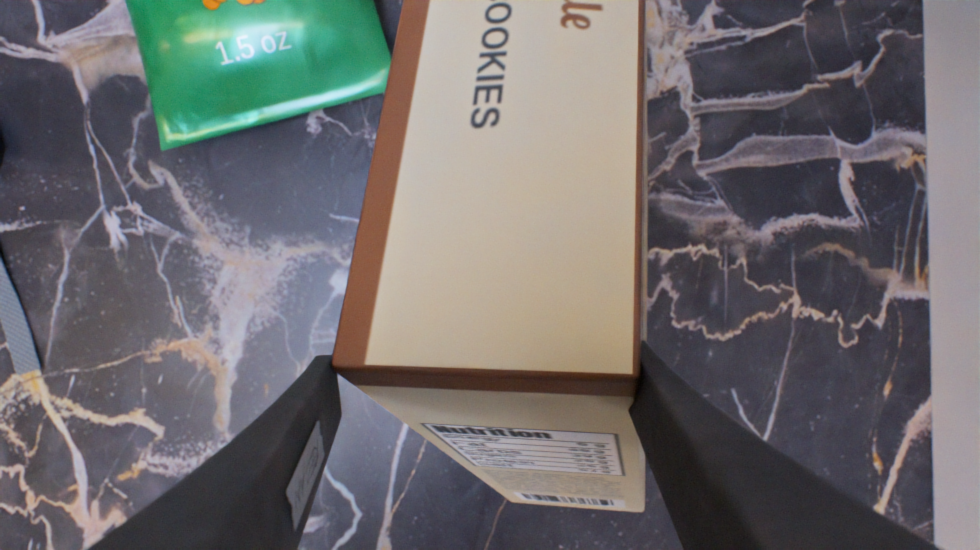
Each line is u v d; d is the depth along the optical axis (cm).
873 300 40.6
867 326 40.7
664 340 40.5
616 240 12.3
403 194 13.6
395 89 14.8
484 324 12.1
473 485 40.7
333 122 39.4
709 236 40.2
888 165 40.2
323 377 11.9
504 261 12.5
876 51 39.9
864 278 40.6
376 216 13.5
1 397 39.8
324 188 39.6
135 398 40.0
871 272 40.6
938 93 38.9
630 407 12.6
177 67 35.5
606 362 11.4
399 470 40.6
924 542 6.7
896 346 40.8
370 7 36.8
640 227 12.4
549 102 13.8
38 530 40.3
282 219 39.6
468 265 12.7
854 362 40.8
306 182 39.6
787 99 39.9
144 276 39.6
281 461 9.3
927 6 39.3
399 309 12.6
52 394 39.9
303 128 39.4
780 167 40.1
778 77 39.8
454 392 13.0
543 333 11.8
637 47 14.0
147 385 40.0
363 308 12.7
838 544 6.7
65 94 39.0
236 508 7.8
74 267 39.5
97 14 38.8
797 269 40.4
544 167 13.2
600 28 14.4
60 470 40.1
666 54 39.6
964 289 37.7
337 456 40.4
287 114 37.3
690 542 9.1
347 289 13.0
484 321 12.1
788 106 39.9
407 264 12.9
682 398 10.2
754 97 39.9
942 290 39.5
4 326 39.5
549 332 11.8
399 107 14.6
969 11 36.1
